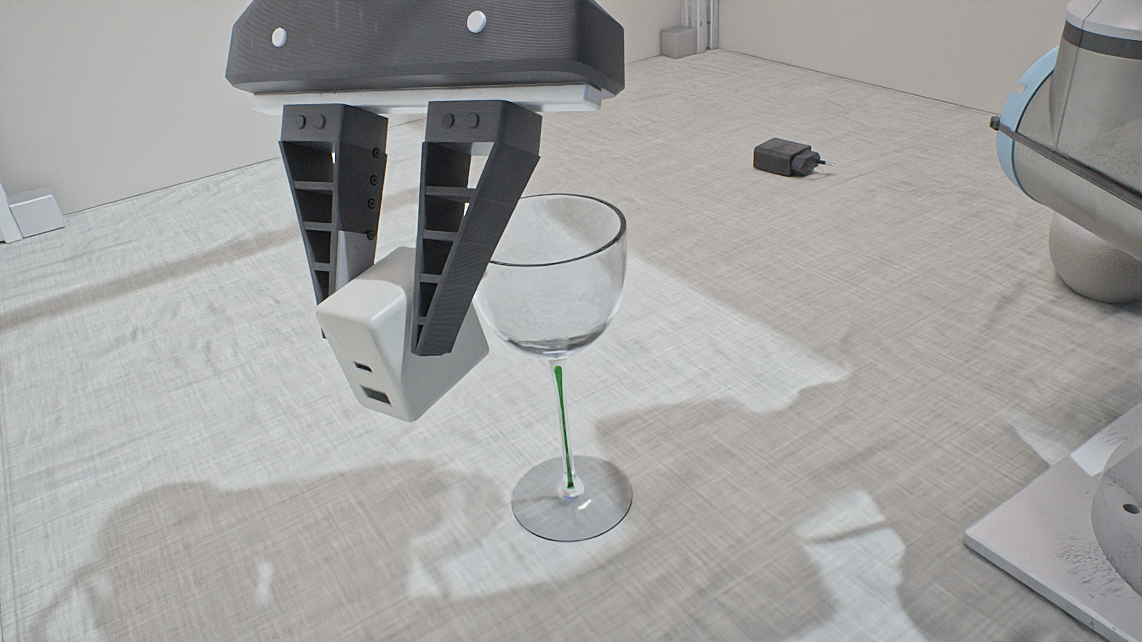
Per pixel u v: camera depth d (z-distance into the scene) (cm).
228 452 51.6
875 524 42.2
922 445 46.9
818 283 63.0
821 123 92.4
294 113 27.1
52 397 58.5
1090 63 36.5
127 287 72.2
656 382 54.0
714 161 85.5
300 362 59.7
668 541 42.4
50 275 75.6
